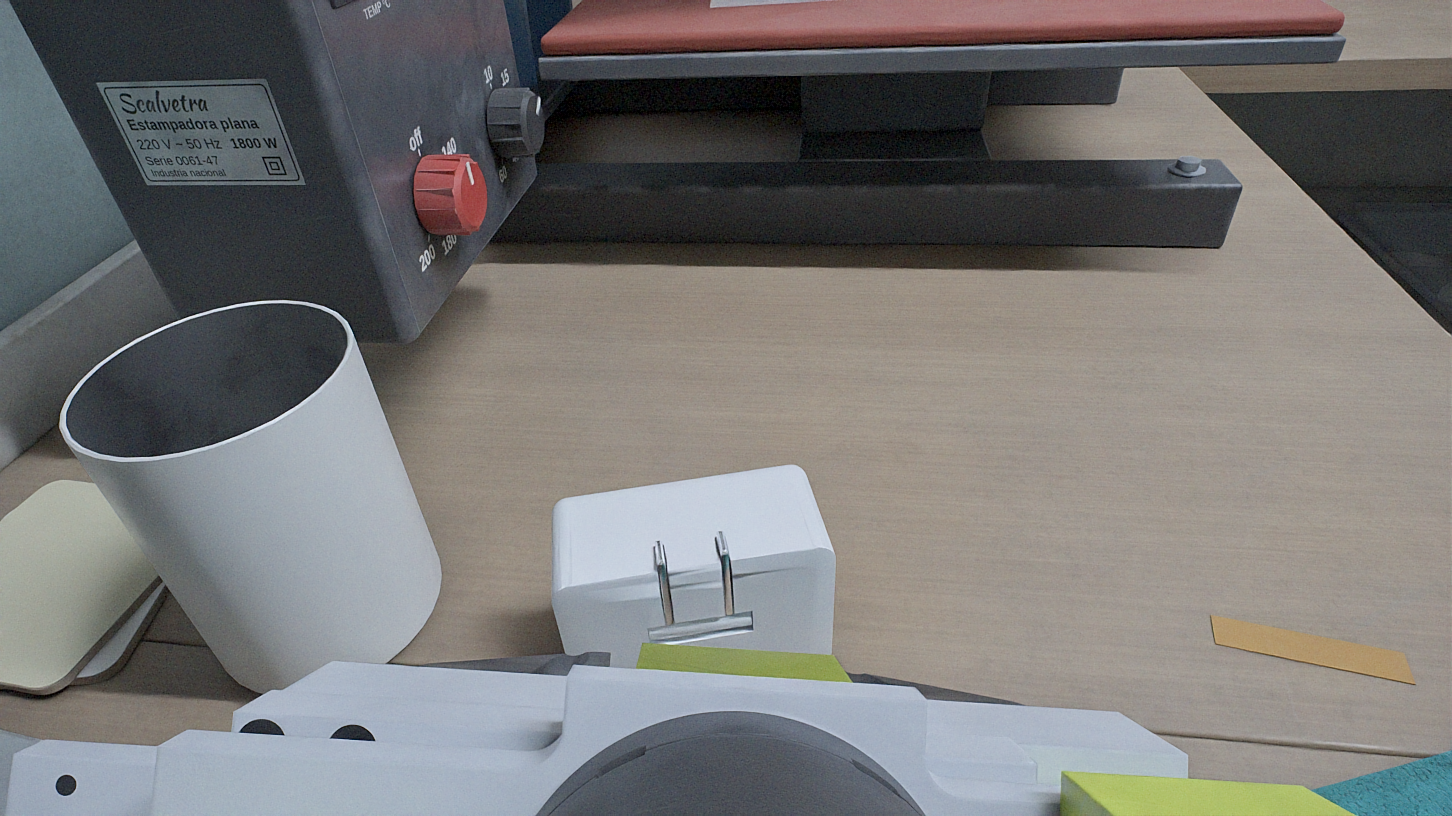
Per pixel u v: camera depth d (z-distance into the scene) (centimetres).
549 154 67.4
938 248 50.7
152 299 47.5
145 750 12.2
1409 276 108.3
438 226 31.4
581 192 52.1
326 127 26.5
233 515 23.0
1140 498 33.2
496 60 37.8
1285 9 37.7
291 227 29.0
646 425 38.9
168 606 32.0
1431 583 29.1
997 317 44.3
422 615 29.8
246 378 29.2
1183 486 33.6
